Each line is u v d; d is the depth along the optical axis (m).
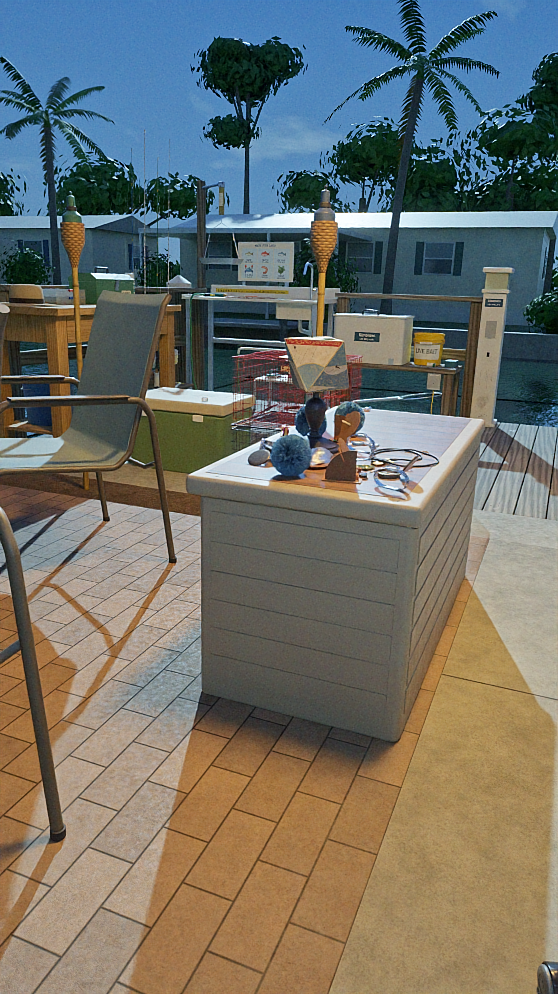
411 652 1.598
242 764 1.536
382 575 1.518
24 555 2.659
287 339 1.802
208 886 1.223
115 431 2.550
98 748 1.575
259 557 1.623
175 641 2.054
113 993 1.034
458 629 2.178
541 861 1.298
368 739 1.634
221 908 1.180
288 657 1.665
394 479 1.634
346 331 5.415
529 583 2.540
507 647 2.077
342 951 1.110
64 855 1.279
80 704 1.736
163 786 1.462
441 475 1.693
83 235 3.167
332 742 1.619
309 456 1.613
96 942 1.113
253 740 1.618
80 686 1.813
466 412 5.634
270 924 1.153
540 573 2.633
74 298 3.245
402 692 1.590
